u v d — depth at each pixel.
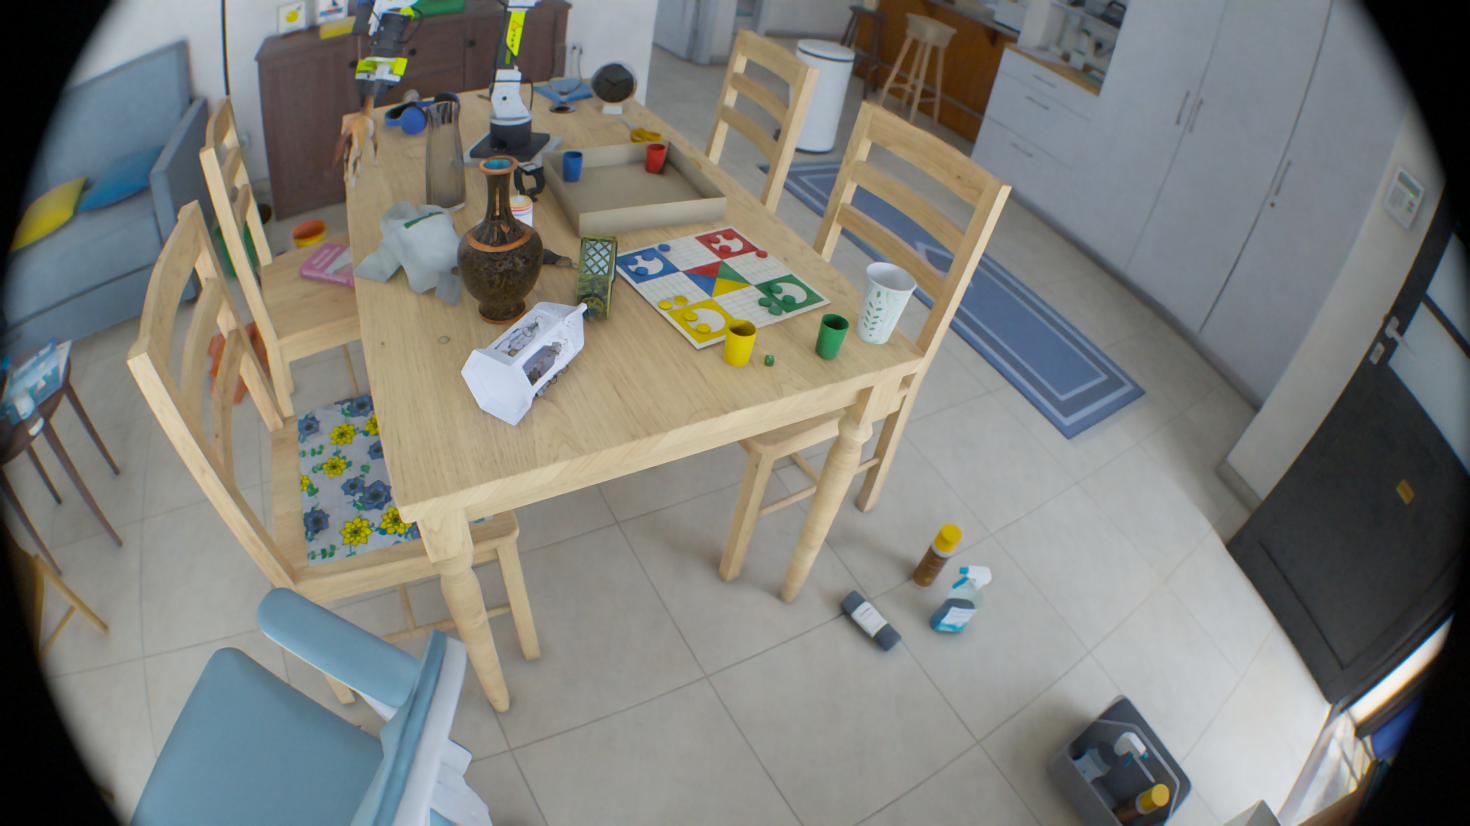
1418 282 1.061
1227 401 2.590
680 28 4.599
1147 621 1.648
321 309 1.374
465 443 0.798
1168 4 2.309
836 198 1.539
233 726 0.658
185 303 1.960
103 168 1.762
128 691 0.963
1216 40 2.168
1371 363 1.281
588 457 0.821
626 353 0.964
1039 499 1.946
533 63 2.635
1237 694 1.464
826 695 1.410
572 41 3.020
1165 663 1.543
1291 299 2.266
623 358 0.955
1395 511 1.223
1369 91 1.529
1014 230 3.351
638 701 1.336
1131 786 1.187
